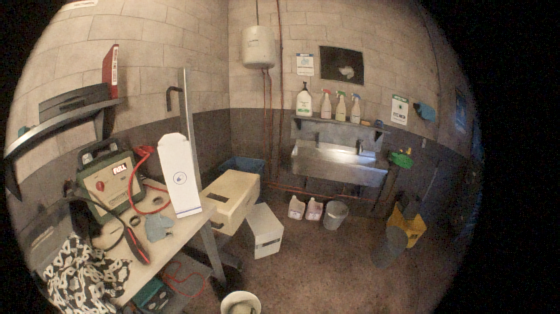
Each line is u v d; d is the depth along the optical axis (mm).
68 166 383
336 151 1351
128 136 737
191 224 495
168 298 612
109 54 350
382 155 1177
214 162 1681
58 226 190
